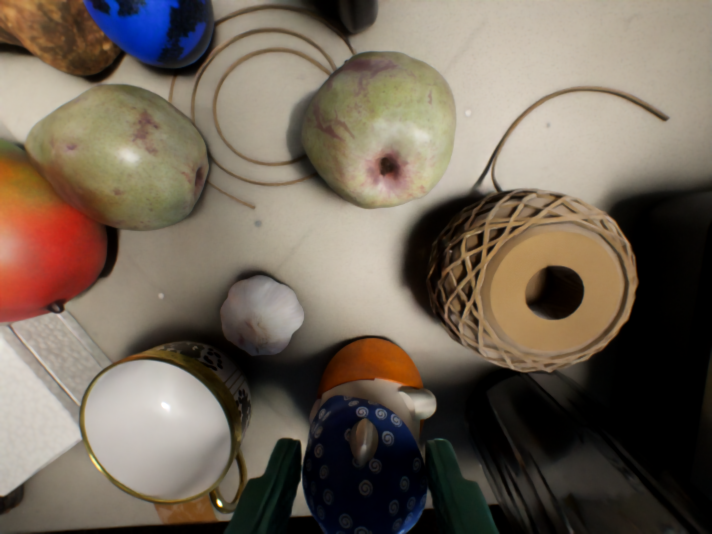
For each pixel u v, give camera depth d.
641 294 0.182
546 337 0.133
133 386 0.209
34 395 0.191
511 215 0.135
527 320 0.133
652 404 0.175
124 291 0.225
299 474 0.144
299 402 0.228
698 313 0.151
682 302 0.158
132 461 0.197
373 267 0.208
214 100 0.197
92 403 0.183
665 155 0.183
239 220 0.210
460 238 0.144
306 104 0.195
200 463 0.207
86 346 0.226
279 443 0.140
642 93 0.179
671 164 0.183
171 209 0.164
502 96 0.185
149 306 0.226
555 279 0.149
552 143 0.187
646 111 0.180
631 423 0.190
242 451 0.238
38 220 0.158
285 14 0.188
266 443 0.235
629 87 0.179
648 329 0.178
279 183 0.201
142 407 0.216
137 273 0.222
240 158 0.204
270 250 0.212
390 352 0.195
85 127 0.136
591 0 0.174
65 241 0.167
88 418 0.182
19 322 0.200
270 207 0.207
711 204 0.148
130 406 0.209
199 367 0.173
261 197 0.206
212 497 0.183
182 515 0.252
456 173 0.194
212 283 0.219
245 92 0.197
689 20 0.171
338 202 0.203
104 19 0.148
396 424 0.138
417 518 0.138
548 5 0.176
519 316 0.133
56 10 0.153
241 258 0.214
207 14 0.165
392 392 0.165
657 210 0.176
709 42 0.172
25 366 0.189
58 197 0.168
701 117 0.178
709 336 0.148
